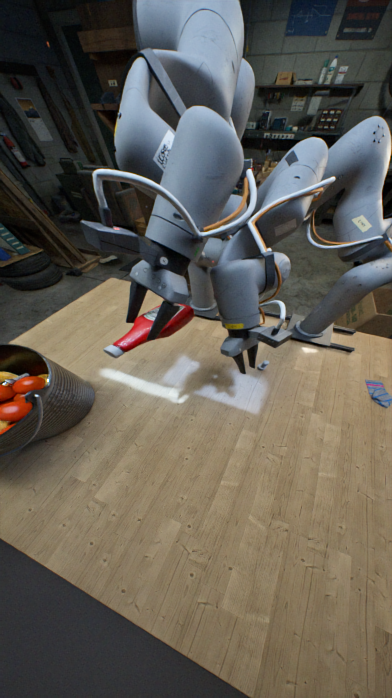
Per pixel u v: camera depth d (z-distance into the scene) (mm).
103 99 830
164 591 327
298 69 2124
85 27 727
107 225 171
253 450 463
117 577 337
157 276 232
